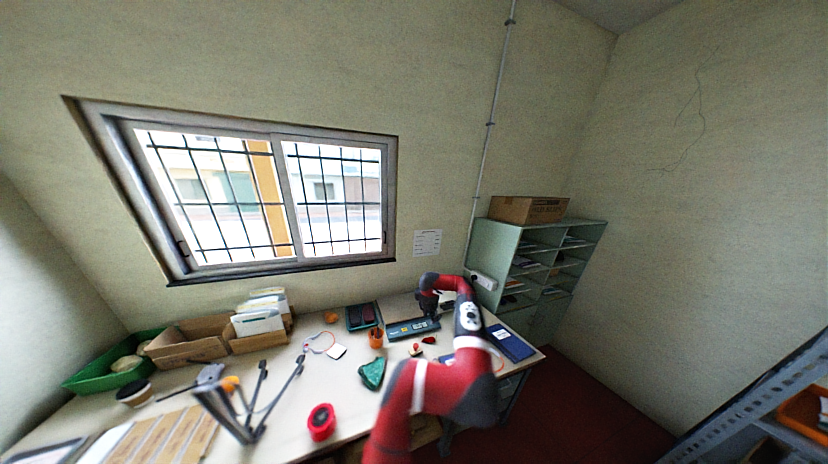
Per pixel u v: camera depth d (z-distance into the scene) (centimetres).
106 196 67.1
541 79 104.2
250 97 69.3
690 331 96.7
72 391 67.1
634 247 112.2
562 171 137.9
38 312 61.5
